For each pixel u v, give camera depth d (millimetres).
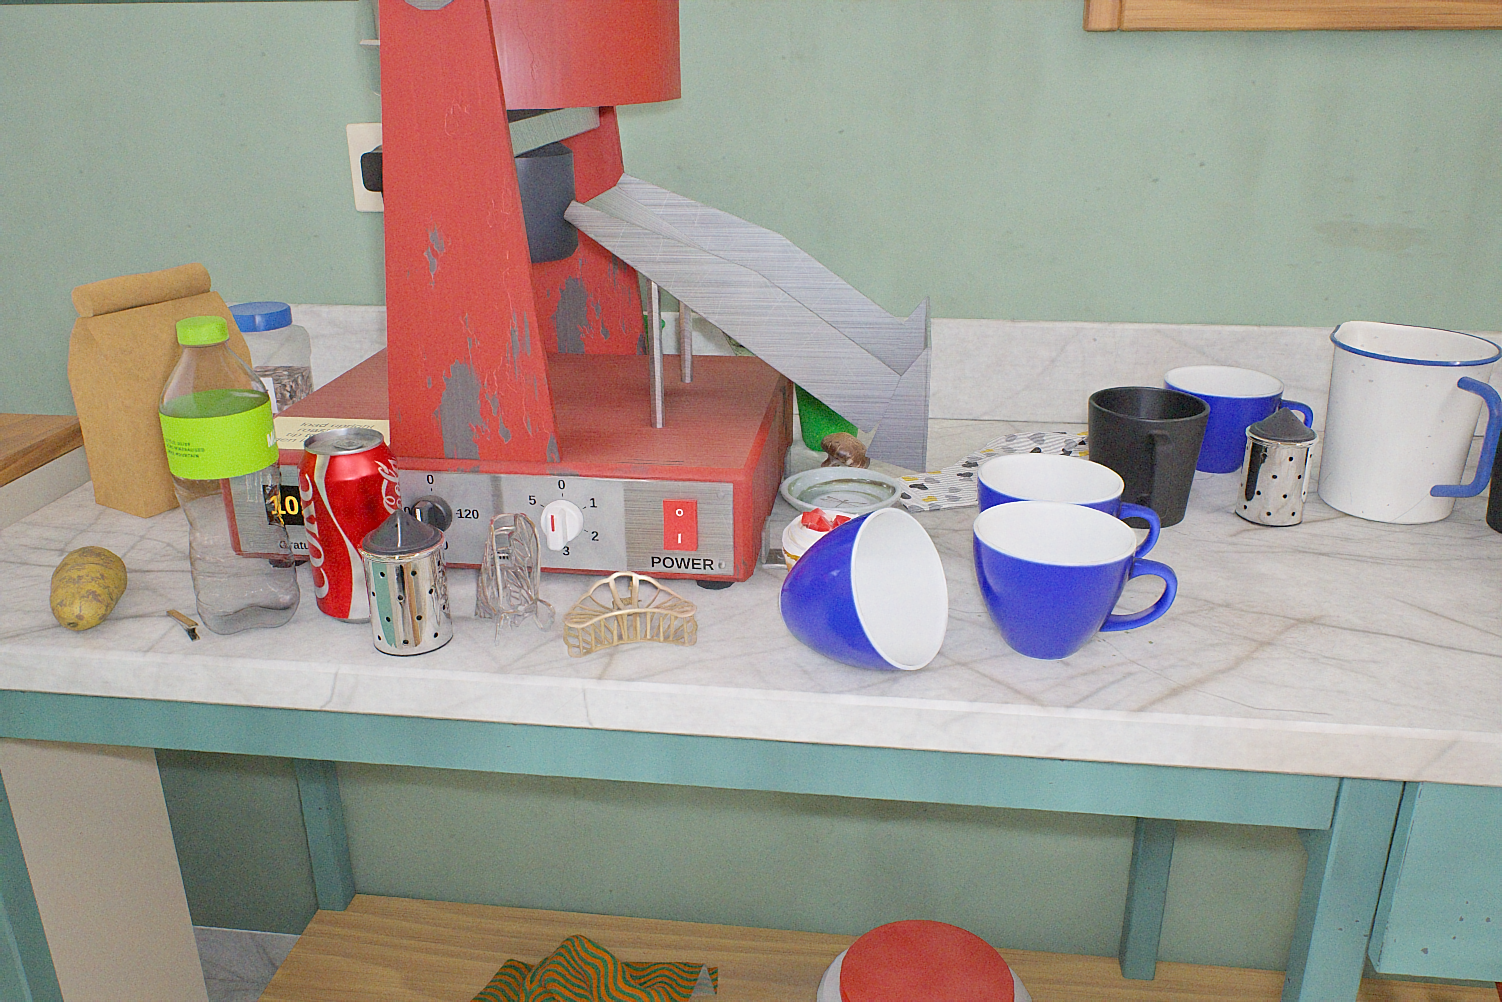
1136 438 925
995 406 1207
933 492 1022
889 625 779
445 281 791
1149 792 761
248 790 1525
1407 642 783
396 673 760
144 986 1250
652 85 826
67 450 1084
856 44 1117
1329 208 1116
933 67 1115
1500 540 933
